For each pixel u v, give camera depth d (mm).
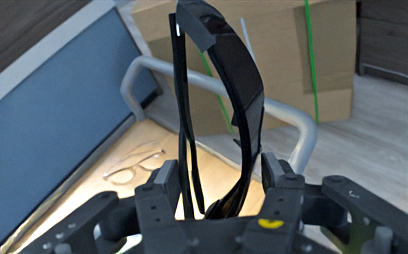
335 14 1082
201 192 195
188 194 186
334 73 1300
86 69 1694
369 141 1373
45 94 1576
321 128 1520
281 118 441
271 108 448
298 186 119
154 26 1230
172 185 154
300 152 403
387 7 1230
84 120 1807
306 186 129
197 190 189
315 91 1382
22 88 1476
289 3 1071
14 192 1640
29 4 1324
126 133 759
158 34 1257
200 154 632
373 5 1272
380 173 1255
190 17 125
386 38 1342
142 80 2002
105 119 1912
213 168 598
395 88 1508
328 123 1524
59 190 689
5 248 637
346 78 1300
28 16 1342
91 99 1789
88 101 1780
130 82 695
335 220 118
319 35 1162
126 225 128
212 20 142
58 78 1596
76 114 1754
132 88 1970
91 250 109
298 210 97
